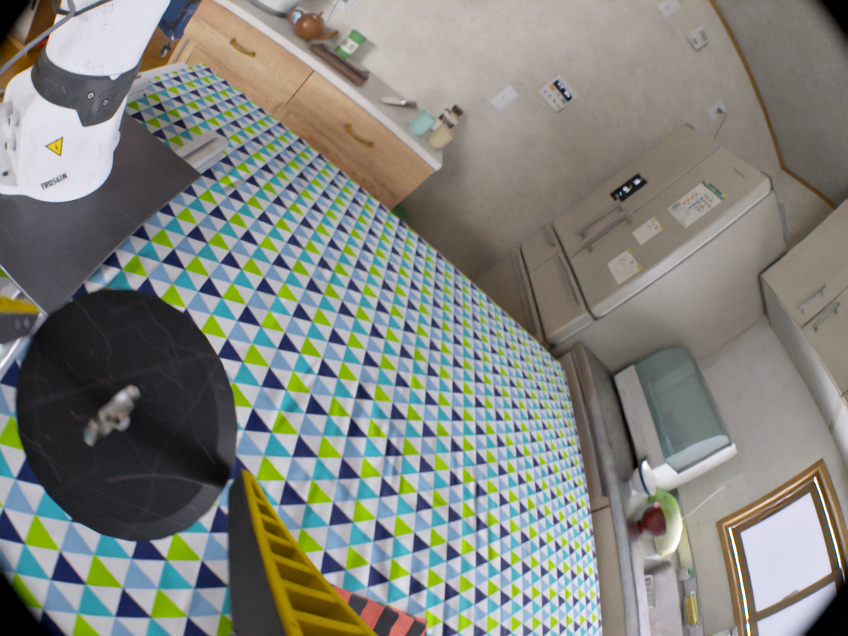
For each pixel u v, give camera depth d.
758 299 1.188
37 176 0.207
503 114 1.515
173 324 0.104
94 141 0.242
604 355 1.413
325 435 0.427
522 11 1.195
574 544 0.658
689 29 1.092
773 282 0.991
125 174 0.328
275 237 0.549
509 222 1.864
